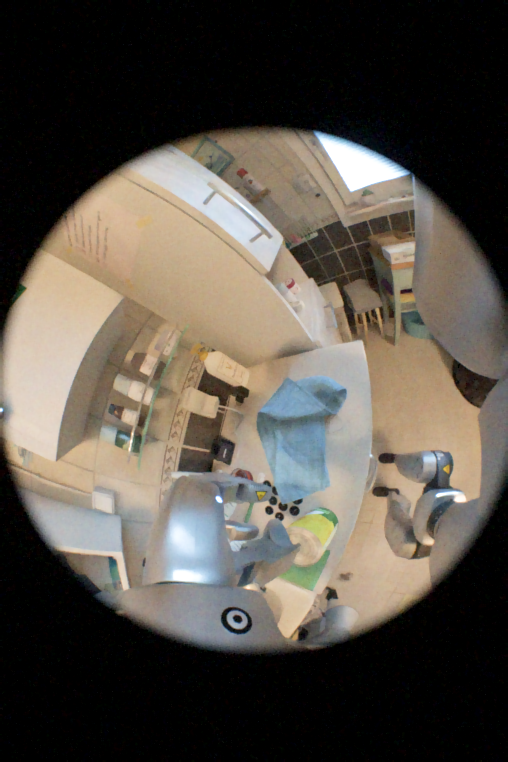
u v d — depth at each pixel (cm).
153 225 9.2
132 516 19.9
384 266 40.4
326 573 10.2
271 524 8.9
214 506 5.8
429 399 51.9
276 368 42.9
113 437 18.8
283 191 26.1
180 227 11.3
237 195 16.3
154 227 9.6
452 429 32.4
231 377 44.8
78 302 8.2
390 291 50.5
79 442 13.8
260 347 45.2
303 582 10.6
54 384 6.5
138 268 17.5
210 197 8.1
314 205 31.1
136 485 24.7
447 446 32.2
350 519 15.1
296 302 45.9
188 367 43.2
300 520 15.5
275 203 34.8
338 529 15.3
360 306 66.4
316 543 10.5
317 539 10.8
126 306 25.8
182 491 5.8
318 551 9.6
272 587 12.3
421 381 59.4
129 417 23.1
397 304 49.4
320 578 10.0
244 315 33.2
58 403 7.1
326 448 24.8
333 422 26.0
